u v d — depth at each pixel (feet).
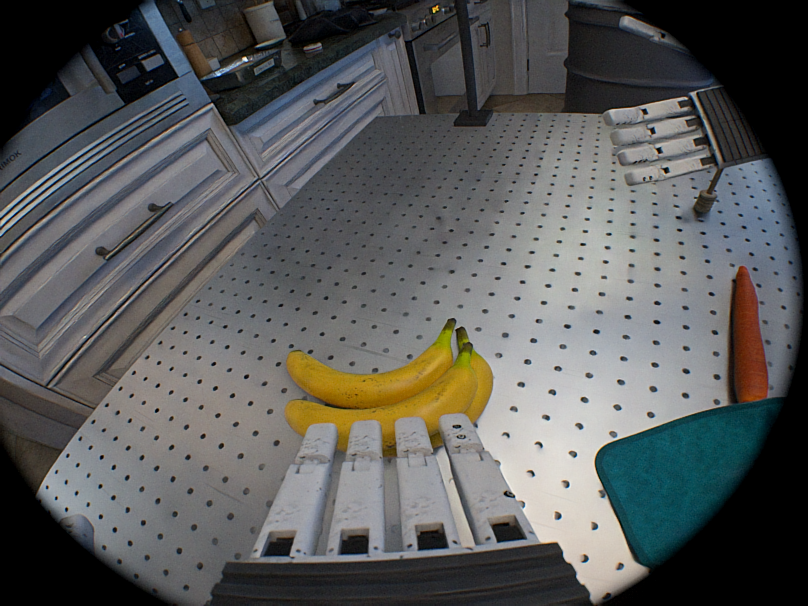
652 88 3.686
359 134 2.341
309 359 1.094
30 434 3.102
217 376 1.221
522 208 1.469
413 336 1.157
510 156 1.762
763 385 0.715
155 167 1.978
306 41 3.469
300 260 1.556
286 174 2.949
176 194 2.142
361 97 3.578
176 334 1.412
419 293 1.276
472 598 0.191
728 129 0.785
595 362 0.963
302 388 1.042
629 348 0.964
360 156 2.110
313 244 1.614
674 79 3.509
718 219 1.196
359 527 0.305
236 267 1.626
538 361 1.005
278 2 4.517
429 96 4.718
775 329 0.872
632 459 0.768
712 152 0.863
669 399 0.844
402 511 0.328
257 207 2.748
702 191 1.199
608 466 0.774
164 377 1.270
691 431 0.772
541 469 0.814
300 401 0.950
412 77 4.429
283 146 2.823
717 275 1.045
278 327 1.315
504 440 0.882
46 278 1.614
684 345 0.927
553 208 1.428
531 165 1.670
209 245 2.457
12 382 1.510
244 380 1.185
